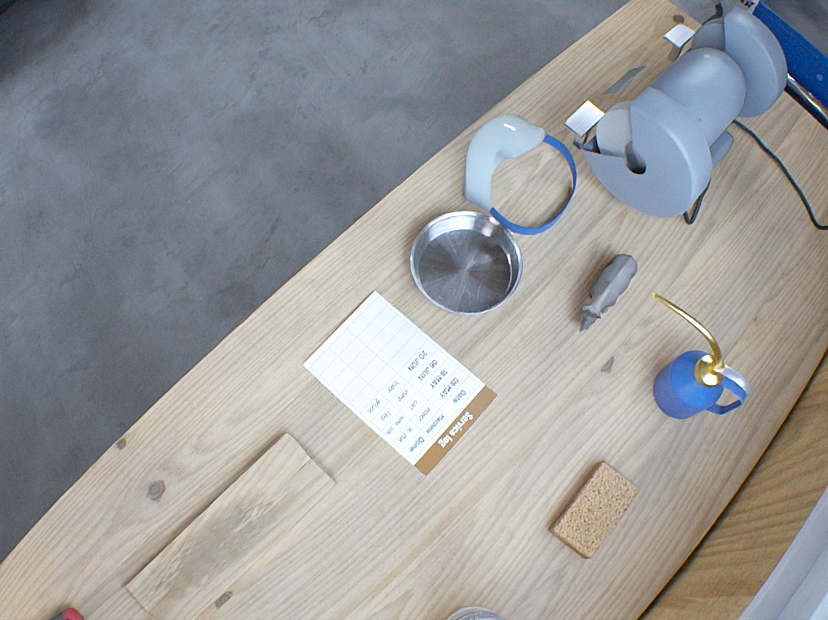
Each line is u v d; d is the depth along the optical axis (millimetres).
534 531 783
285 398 834
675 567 767
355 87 2112
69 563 744
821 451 655
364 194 1968
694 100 796
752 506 734
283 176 1985
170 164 1997
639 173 855
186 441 810
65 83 2131
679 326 881
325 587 754
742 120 1016
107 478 788
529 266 906
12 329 1790
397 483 801
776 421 835
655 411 839
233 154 2012
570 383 850
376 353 853
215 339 1799
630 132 810
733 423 834
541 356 862
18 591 720
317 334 865
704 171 768
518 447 820
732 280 908
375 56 2162
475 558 771
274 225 1926
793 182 969
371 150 2024
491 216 932
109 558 751
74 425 1697
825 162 997
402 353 854
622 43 1063
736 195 961
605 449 820
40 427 1689
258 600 744
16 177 1984
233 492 772
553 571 766
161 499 783
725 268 915
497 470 809
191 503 783
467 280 884
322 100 2090
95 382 1744
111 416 1712
